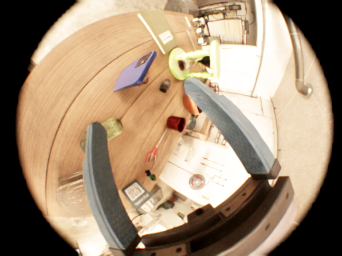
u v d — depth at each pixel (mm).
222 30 1366
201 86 70
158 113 372
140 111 290
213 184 1445
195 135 2251
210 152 1858
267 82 1331
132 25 125
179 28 274
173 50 297
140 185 312
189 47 407
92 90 137
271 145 1188
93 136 54
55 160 65
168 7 514
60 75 52
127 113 248
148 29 170
